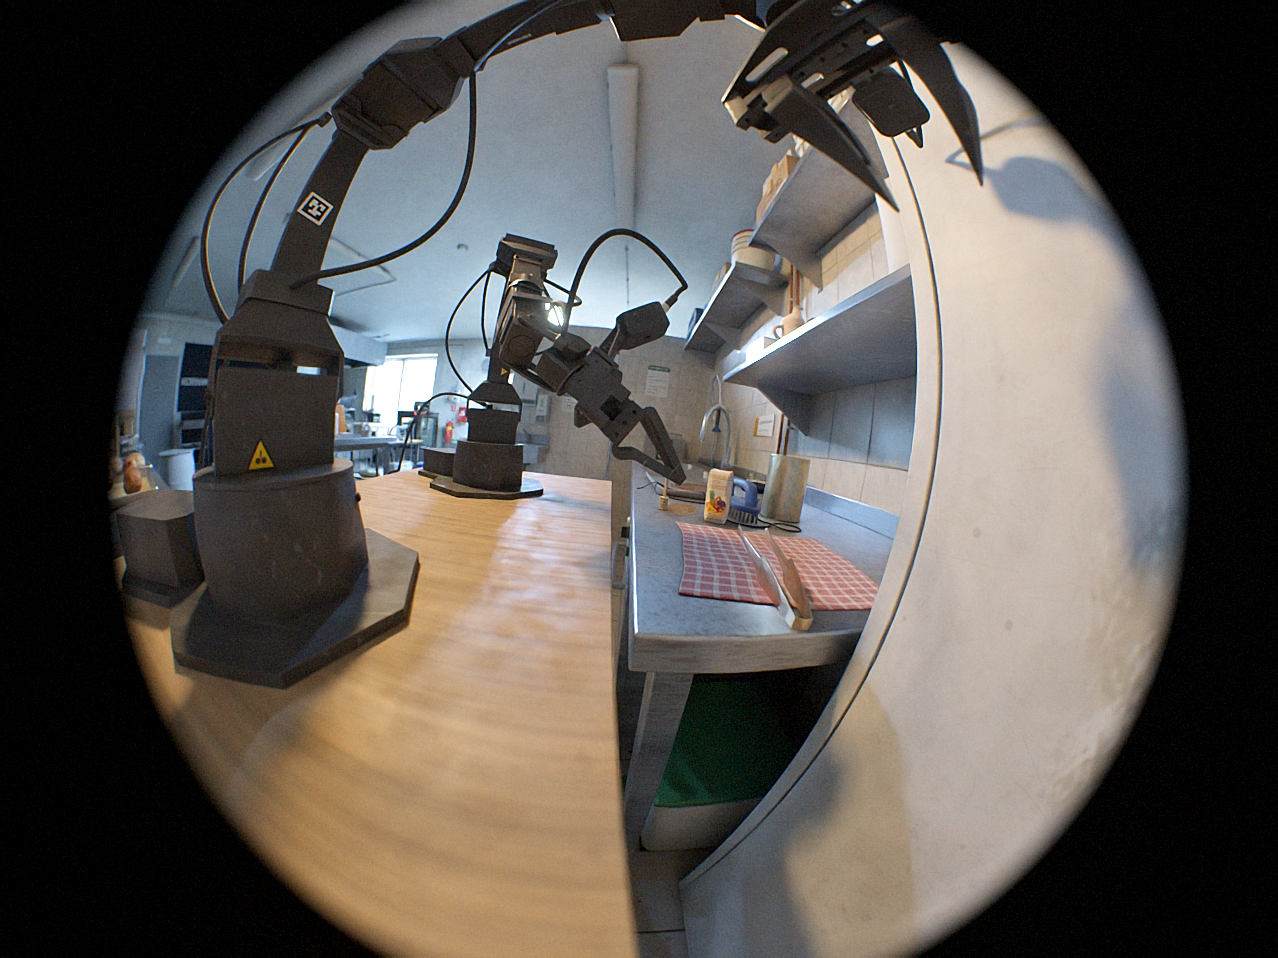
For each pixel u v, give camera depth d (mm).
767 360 756
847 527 673
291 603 81
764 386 1029
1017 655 67
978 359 113
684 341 2749
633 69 487
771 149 909
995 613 91
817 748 204
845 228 731
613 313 3757
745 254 1234
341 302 2502
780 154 926
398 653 106
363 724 61
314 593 96
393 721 70
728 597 277
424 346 4973
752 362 812
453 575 196
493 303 3434
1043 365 65
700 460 2788
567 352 263
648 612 239
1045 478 71
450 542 251
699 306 3231
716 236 1860
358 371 4908
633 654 210
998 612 89
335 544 113
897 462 616
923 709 118
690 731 523
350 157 74
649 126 883
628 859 314
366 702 71
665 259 241
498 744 80
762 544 465
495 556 244
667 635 211
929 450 163
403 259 1979
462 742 75
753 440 1623
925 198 113
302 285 82
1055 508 63
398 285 2501
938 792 70
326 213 83
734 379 1047
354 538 139
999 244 68
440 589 173
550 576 228
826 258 886
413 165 868
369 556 168
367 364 4272
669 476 281
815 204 672
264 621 64
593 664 139
